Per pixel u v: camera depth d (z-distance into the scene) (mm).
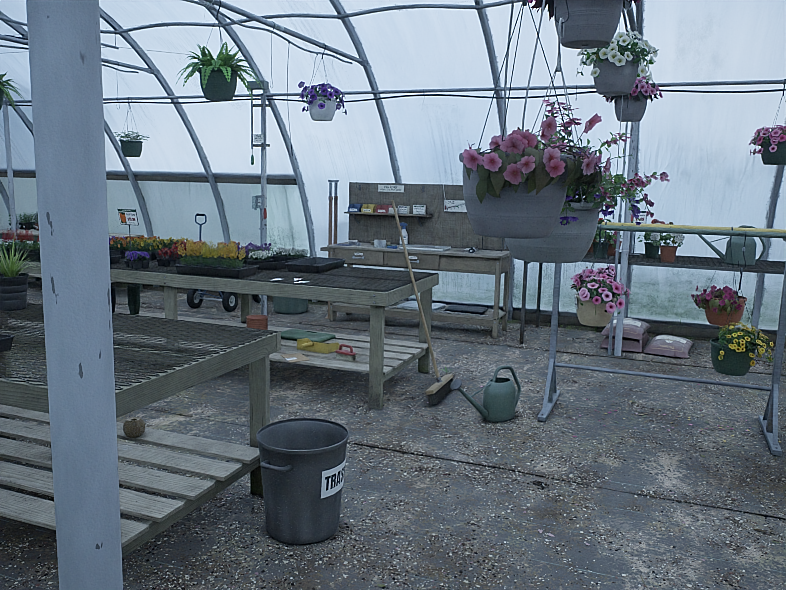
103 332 662
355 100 6809
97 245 647
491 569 2717
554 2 2437
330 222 7427
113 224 9457
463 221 7244
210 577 2616
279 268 5360
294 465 2766
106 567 694
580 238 1948
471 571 2699
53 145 615
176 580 2592
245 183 8297
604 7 2331
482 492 3394
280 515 2839
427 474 3588
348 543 2886
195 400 4689
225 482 2998
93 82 626
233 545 2848
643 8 5290
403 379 5309
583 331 7231
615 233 6457
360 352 5107
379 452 3868
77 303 641
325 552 2812
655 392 5129
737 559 2834
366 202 7613
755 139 5555
